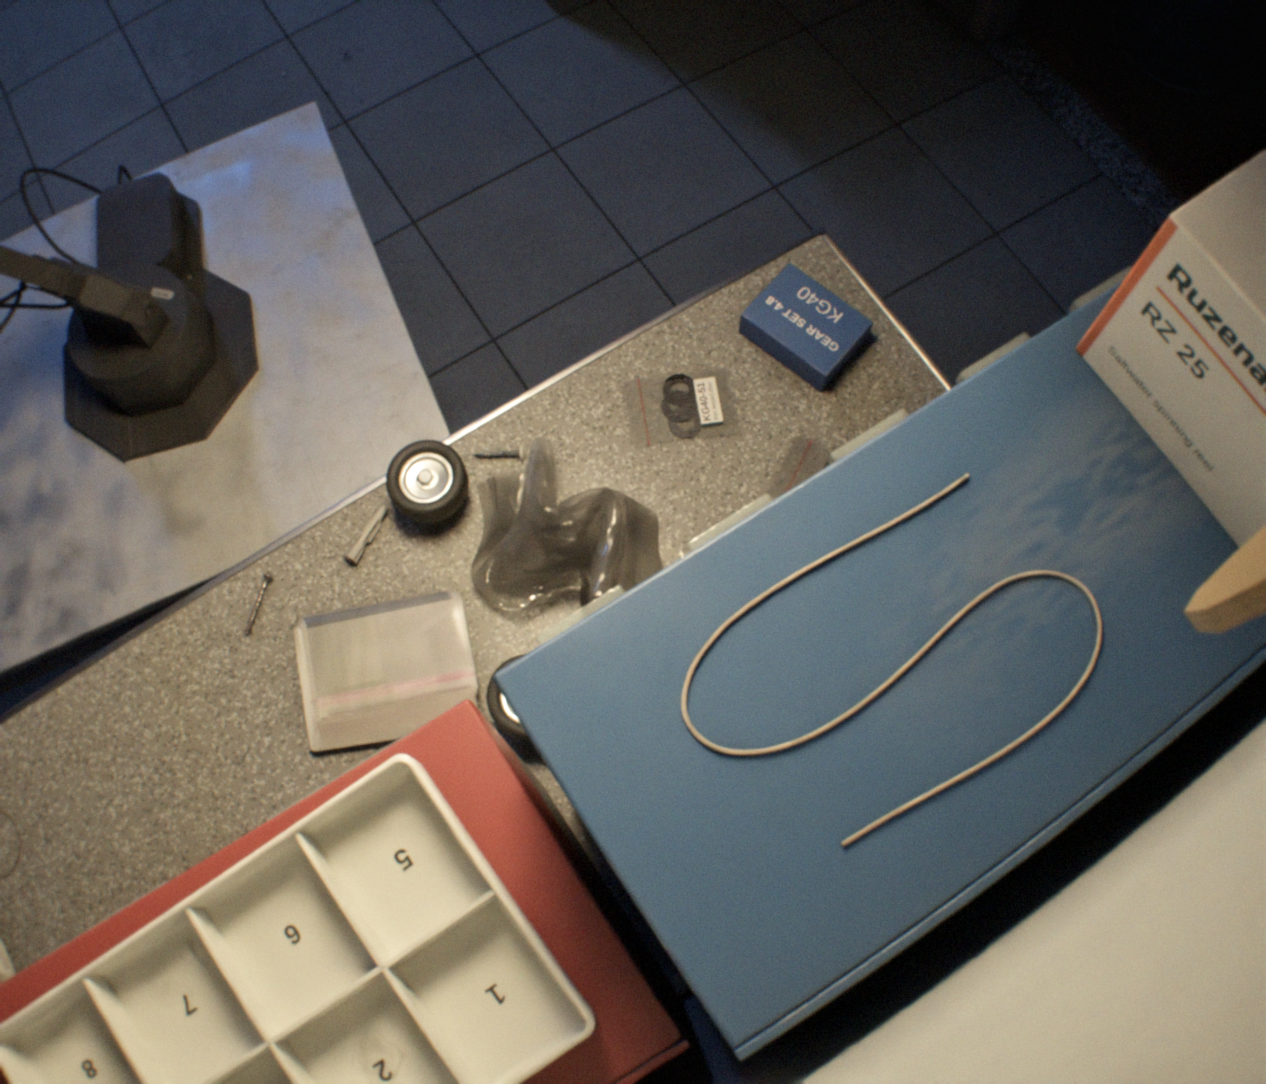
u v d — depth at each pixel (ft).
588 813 1.129
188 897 1.326
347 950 1.365
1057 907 1.077
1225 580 0.550
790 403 2.876
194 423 3.281
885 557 1.213
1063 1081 0.633
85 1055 1.312
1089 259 6.420
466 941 1.369
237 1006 1.339
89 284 2.776
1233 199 1.020
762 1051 1.348
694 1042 1.760
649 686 1.170
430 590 2.726
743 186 6.567
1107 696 1.162
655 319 2.955
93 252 3.522
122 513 3.223
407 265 6.409
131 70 6.971
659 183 6.576
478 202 6.543
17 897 2.480
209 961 1.357
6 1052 1.270
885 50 6.927
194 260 3.466
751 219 6.492
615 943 1.378
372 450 3.279
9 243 3.547
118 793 2.566
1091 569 1.207
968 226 6.484
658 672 1.175
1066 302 6.323
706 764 1.144
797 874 1.108
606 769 1.143
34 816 2.545
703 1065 1.503
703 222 6.485
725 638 1.186
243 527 3.206
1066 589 1.200
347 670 2.604
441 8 7.065
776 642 1.184
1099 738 1.147
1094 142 6.704
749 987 1.073
